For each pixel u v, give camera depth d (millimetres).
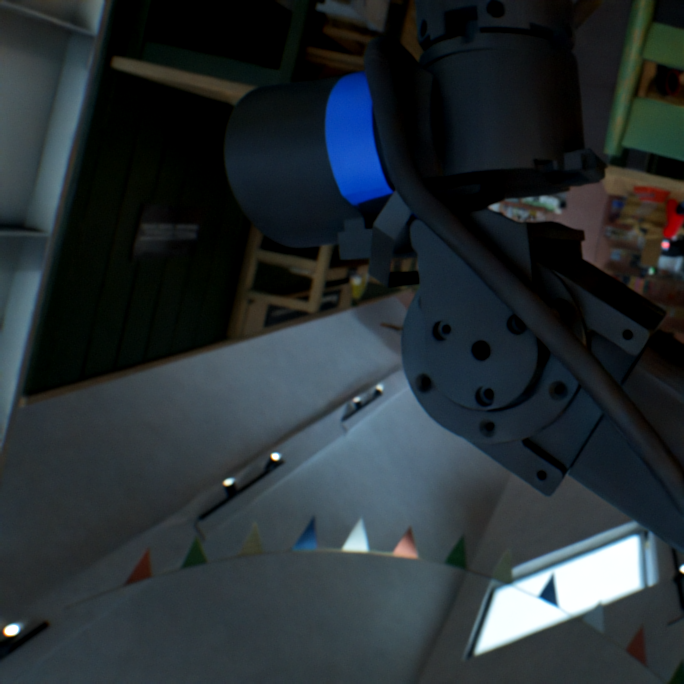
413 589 5385
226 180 2353
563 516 6667
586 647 4373
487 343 168
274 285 2815
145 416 4435
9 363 678
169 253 2129
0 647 2713
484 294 169
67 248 1734
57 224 718
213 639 3682
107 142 1790
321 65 2683
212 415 4959
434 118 187
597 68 3584
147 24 1782
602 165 207
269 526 4619
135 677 3217
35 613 2994
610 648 4268
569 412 179
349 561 5015
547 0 195
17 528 3273
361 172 183
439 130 185
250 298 2568
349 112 183
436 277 171
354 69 2627
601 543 5956
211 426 4867
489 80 182
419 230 172
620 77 770
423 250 172
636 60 765
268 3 2375
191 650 3537
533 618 5165
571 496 7123
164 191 2051
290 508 4915
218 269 2420
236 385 5440
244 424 5174
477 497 7441
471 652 5057
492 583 5904
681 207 1982
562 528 6387
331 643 4321
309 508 5081
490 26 184
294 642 4097
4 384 678
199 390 5041
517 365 167
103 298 1896
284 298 2574
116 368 2008
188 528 3974
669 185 1796
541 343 170
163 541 3776
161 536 3789
